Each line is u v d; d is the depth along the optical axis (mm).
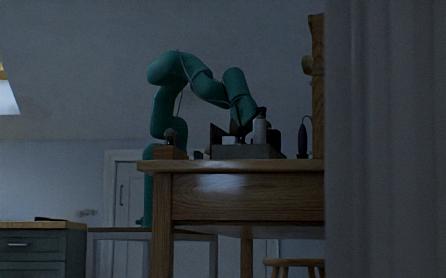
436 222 744
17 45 4221
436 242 741
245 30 3991
